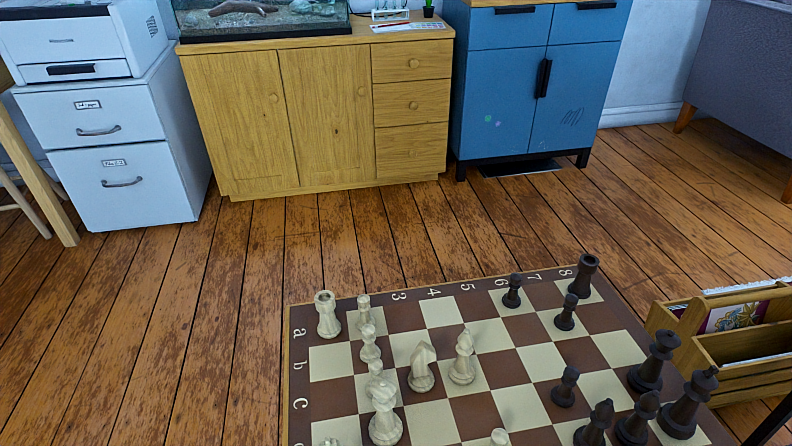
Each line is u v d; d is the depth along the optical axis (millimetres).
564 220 1889
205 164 2106
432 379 400
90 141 1587
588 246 1750
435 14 1920
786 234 1796
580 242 1771
